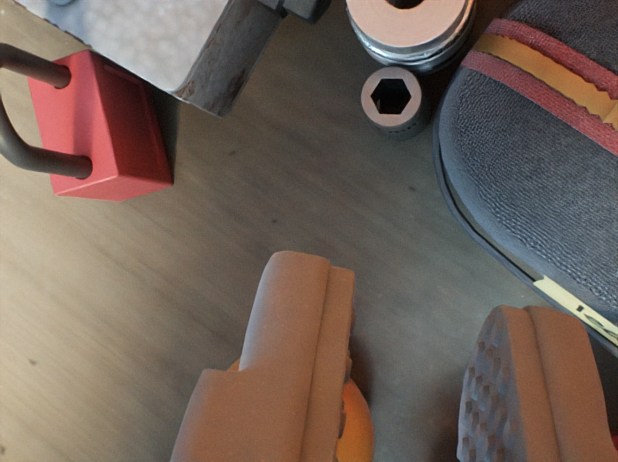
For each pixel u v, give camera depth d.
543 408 0.089
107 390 0.295
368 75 0.276
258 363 0.088
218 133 0.288
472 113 0.223
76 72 0.252
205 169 0.288
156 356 0.291
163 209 0.292
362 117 0.276
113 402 0.295
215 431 0.078
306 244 0.279
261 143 0.284
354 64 0.277
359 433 0.240
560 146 0.210
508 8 0.244
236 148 0.286
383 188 0.274
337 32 0.279
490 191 0.225
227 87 0.271
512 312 0.104
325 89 0.279
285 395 0.083
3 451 0.305
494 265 0.265
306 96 0.281
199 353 0.288
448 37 0.238
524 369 0.094
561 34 0.213
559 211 0.216
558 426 0.087
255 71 0.285
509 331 0.100
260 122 0.284
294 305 0.096
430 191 0.271
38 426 0.301
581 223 0.214
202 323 0.288
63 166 0.234
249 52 0.272
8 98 0.307
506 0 0.266
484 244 0.245
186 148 0.290
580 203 0.212
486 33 0.231
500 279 0.265
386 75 0.248
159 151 0.286
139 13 0.243
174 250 0.291
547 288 0.231
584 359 0.097
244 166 0.285
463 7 0.229
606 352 0.257
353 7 0.235
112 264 0.296
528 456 0.083
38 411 0.302
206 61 0.246
